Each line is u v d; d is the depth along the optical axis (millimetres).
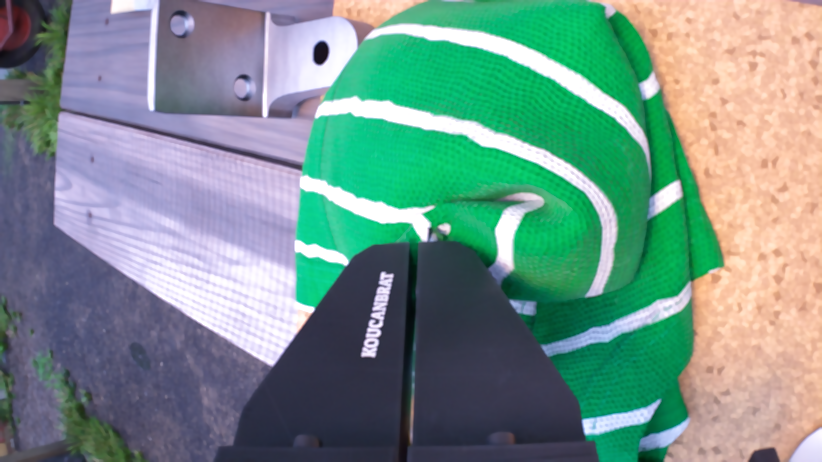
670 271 173
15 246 2831
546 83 165
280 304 310
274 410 125
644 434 194
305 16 283
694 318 185
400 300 151
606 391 184
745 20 164
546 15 168
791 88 158
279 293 310
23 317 2854
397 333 141
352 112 201
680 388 189
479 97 169
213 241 342
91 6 437
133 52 391
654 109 172
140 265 401
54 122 2220
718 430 181
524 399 123
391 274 159
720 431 181
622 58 164
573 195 146
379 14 251
